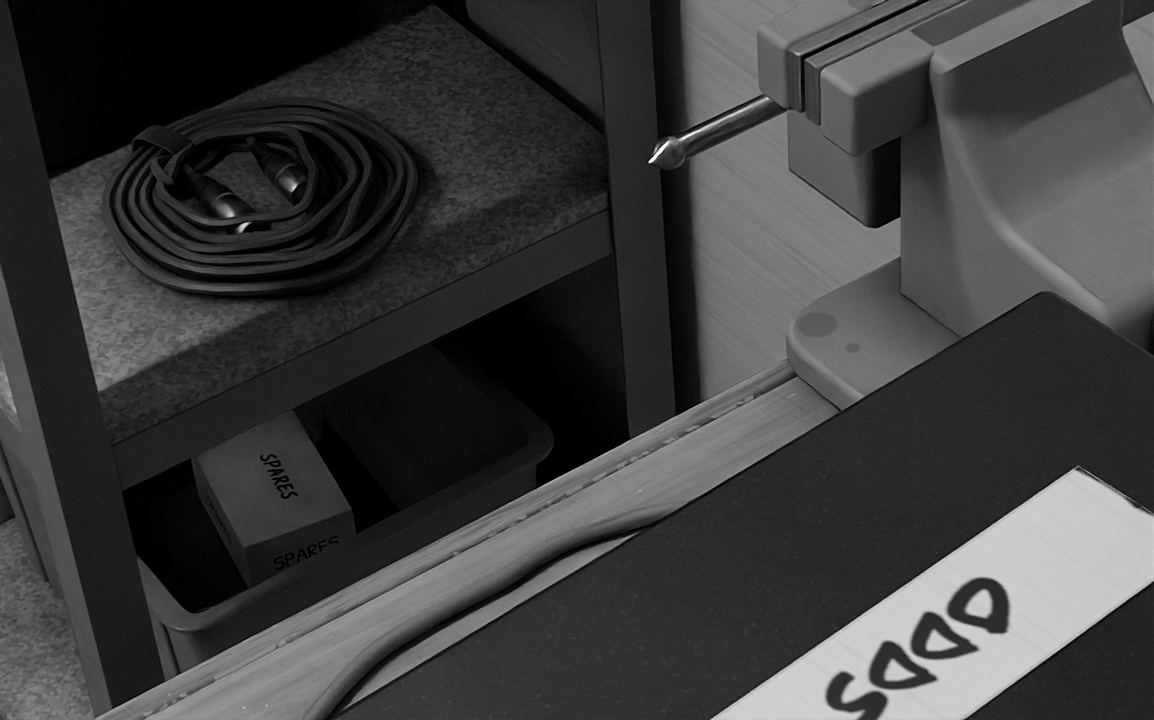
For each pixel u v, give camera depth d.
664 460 0.988
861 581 0.278
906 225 0.998
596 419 1.965
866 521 0.284
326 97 1.769
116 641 1.623
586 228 1.680
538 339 1.990
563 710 0.268
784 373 1.019
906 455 0.291
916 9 0.964
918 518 0.284
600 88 1.752
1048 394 0.297
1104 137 0.973
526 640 0.275
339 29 1.798
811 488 0.289
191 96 1.754
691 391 1.823
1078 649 0.269
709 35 1.613
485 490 1.788
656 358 1.771
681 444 0.994
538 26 1.787
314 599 1.767
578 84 1.774
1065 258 0.941
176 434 1.574
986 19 0.957
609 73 1.622
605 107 1.634
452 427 1.917
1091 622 0.272
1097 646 0.269
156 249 1.639
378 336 1.626
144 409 1.554
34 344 1.479
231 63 1.760
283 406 1.610
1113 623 0.271
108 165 1.730
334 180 1.693
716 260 1.720
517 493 1.827
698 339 1.784
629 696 0.268
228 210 1.656
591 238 1.687
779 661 0.271
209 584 2.017
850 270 1.592
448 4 1.882
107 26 1.690
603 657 0.273
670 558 0.282
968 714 0.264
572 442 2.016
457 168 1.703
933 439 0.293
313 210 1.658
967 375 0.300
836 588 0.277
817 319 1.018
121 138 1.750
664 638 0.274
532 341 2.000
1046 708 0.264
